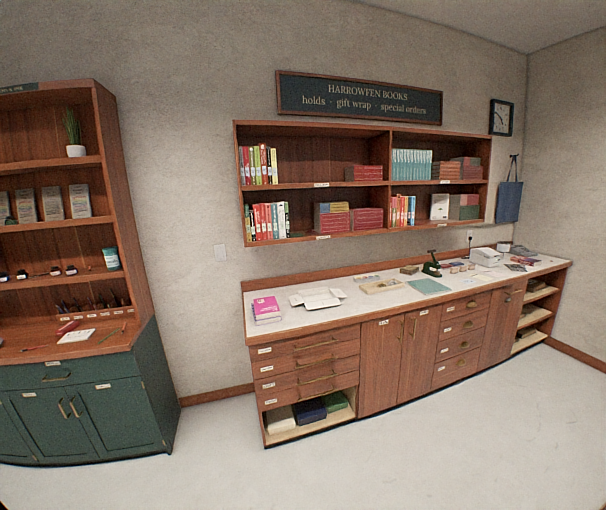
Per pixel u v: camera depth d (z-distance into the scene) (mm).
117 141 1173
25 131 1055
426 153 1571
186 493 1109
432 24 1613
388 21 1516
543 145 1970
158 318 1493
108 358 1080
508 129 2031
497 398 1591
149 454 1304
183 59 1235
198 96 1299
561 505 838
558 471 1022
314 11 1372
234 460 1299
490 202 2097
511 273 1689
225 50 1285
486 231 2218
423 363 1519
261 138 1442
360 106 1583
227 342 1670
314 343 1222
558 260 1895
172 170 1343
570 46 1596
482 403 1568
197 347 1612
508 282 1588
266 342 1138
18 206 1094
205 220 1456
